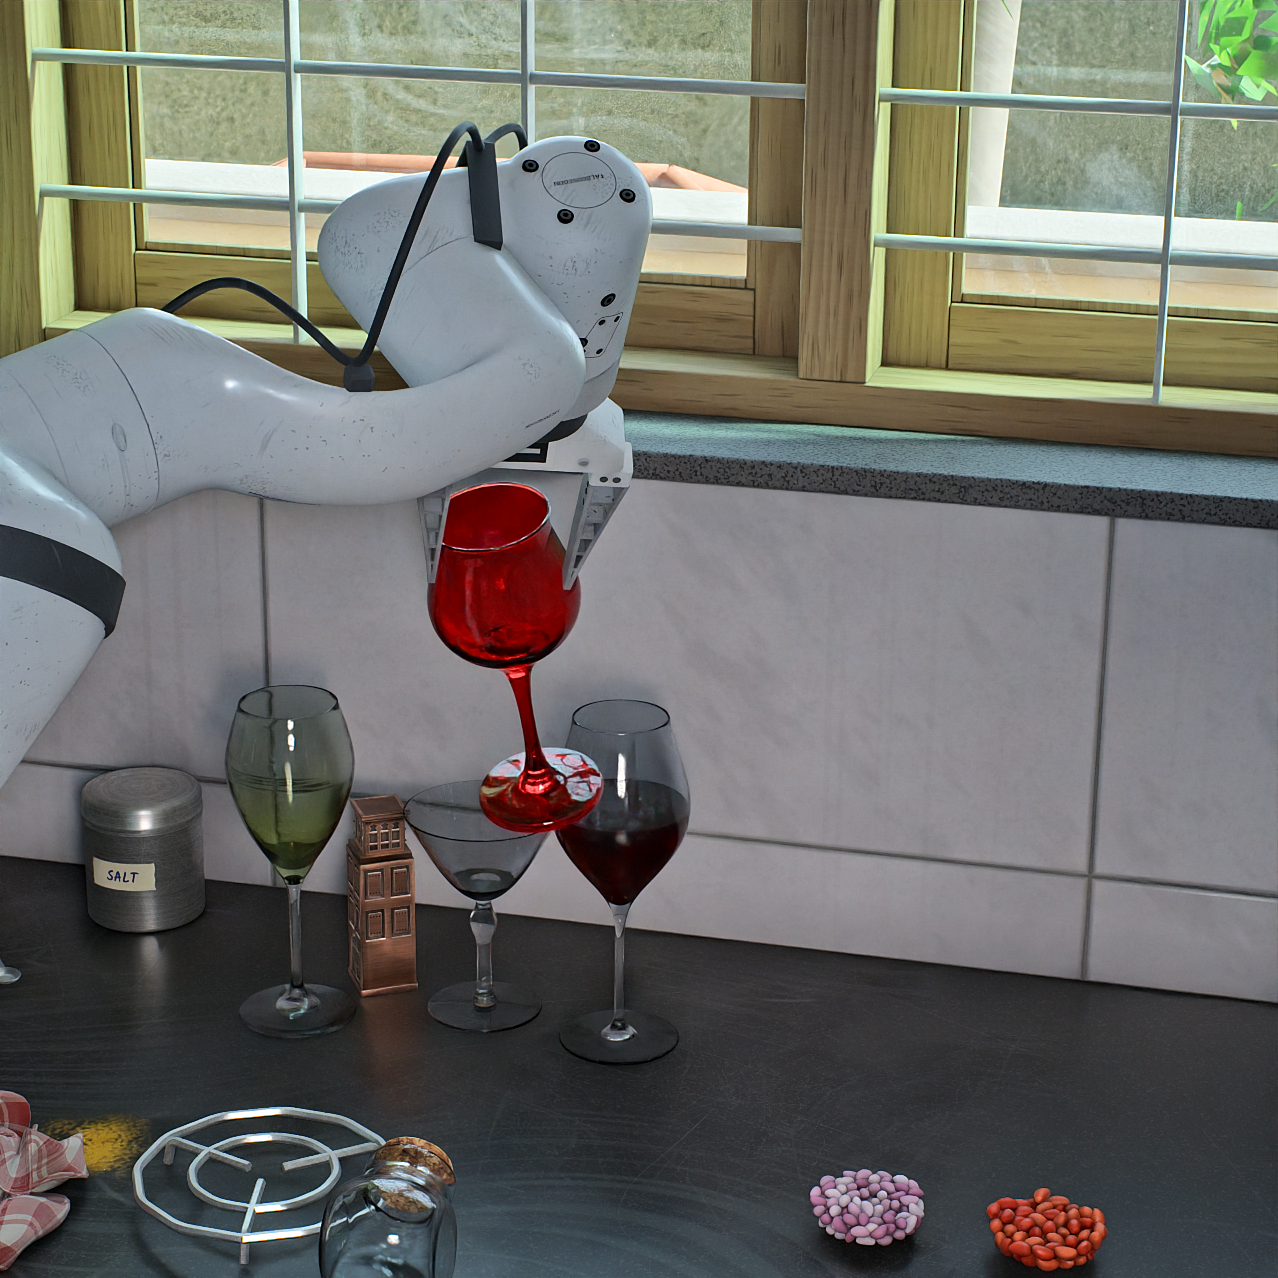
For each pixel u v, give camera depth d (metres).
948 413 2.088
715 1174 1.828
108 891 2.141
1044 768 2.044
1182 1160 1.850
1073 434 2.071
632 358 2.161
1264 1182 1.825
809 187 2.062
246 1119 1.854
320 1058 1.968
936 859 2.088
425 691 2.142
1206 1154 1.857
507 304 1.332
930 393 2.087
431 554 1.616
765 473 2.022
